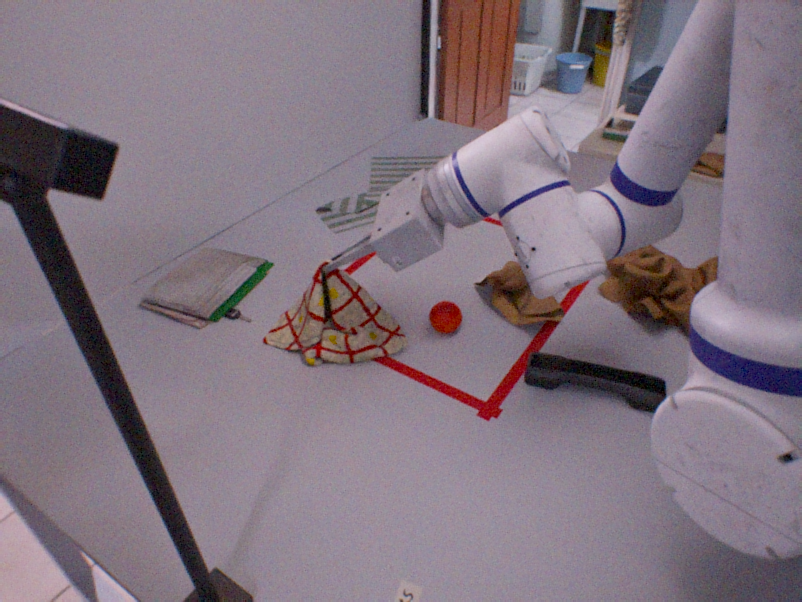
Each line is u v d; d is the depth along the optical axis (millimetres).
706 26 575
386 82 1566
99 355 384
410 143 1621
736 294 470
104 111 944
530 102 4028
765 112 403
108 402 410
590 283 1096
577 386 886
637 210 739
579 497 735
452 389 882
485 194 748
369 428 823
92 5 873
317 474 763
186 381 898
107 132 960
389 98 1604
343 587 646
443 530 700
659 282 985
